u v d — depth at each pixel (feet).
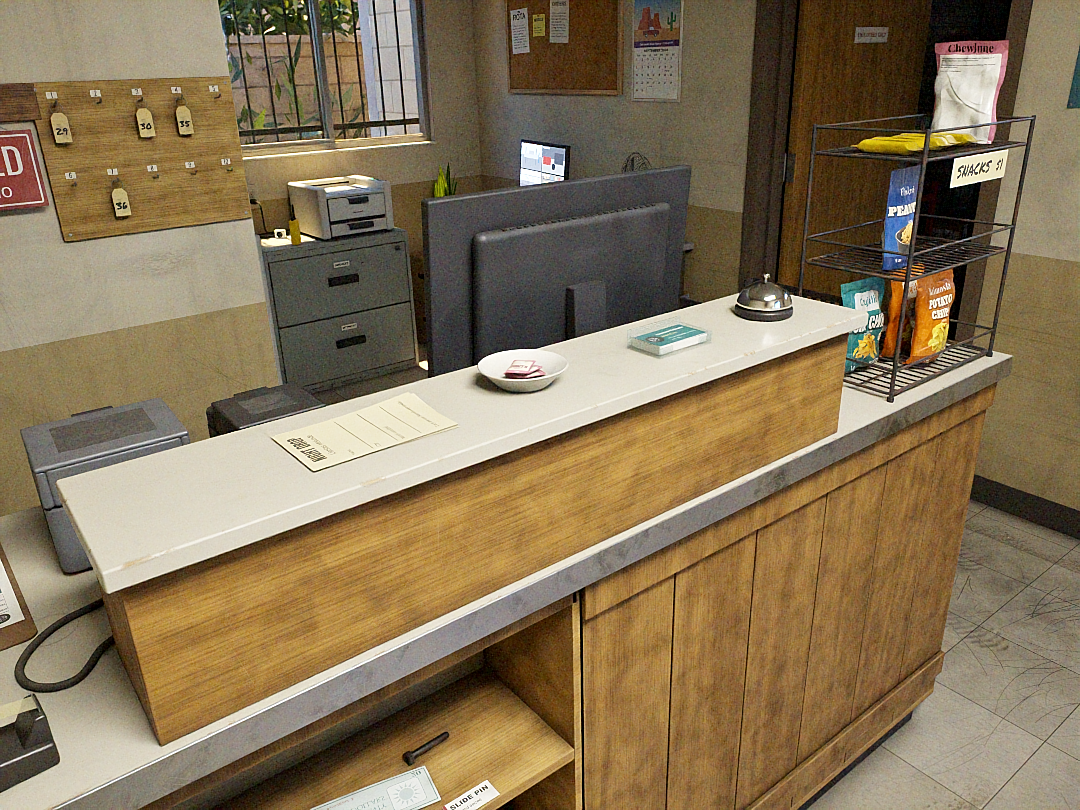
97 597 3.142
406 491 2.715
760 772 5.019
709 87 11.347
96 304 6.869
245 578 2.443
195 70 6.828
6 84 6.037
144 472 2.633
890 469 4.941
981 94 4.788
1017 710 6.674
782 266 11.811
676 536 3.636
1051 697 6.797
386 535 2.716
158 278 7.108
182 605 2.345
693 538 3.825
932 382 4.943
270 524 2.363
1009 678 7.015
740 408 3.729
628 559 3.473
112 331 7.003
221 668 2.479
